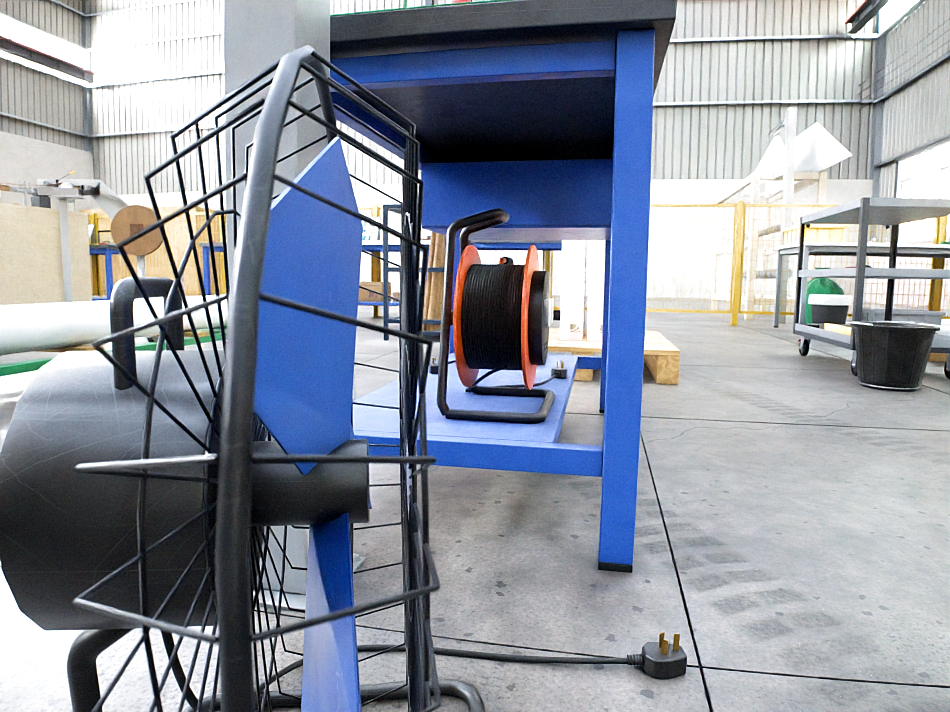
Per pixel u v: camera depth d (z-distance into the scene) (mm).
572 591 826
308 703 364
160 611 221
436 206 1510
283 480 346
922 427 1771
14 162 17101
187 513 284
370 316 6801
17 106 17223
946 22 11924
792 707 586
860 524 1048
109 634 357
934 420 1864
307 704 367
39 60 17334
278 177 175
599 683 631
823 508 1128
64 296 4931
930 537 986
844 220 3244
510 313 1046
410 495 349
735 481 1288
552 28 793
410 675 376
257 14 707
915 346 2316
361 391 2289
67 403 295
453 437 943
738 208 5850
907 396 2274
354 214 190
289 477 347
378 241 6003
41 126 18111
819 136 6527
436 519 1076
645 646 659
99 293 7459
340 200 308
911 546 953
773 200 8434
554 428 1006
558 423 1046
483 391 1289
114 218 4894
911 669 638
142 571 206
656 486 1257
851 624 733
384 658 672
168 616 307
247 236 160
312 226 271
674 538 999
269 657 668
